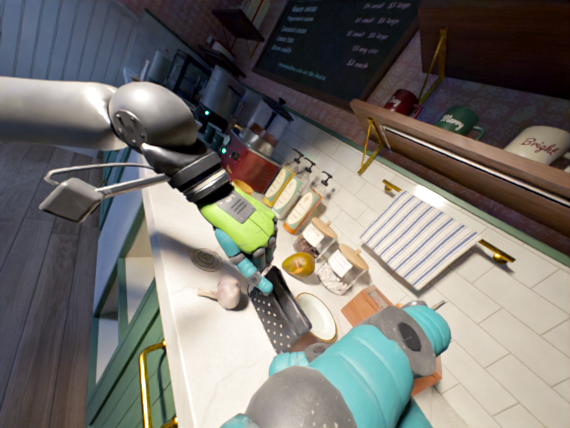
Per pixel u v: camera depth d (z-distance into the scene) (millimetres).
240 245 221
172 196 495
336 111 903
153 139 172
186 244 390
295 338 293
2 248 888
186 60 1372
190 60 1383
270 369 78
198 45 1665
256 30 1355
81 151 1713
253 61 1477
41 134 188
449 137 418
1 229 942
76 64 1408
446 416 452
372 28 839
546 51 415
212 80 1164
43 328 769
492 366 464
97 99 166
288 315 308
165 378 340
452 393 498
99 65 1469
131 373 445
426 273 520
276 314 320
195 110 1278
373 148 759
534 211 431
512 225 492
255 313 355
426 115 661
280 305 317
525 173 342
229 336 291
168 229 393
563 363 404
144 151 174
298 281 534
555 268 431
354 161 785
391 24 785
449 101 625
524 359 436
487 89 570
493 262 492
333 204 812
